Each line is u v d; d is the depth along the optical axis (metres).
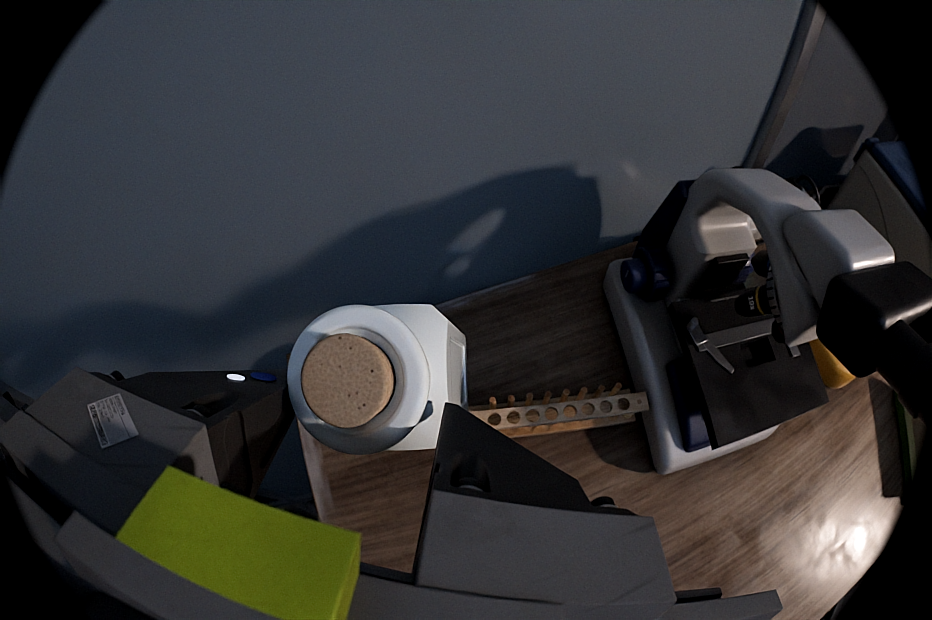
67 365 0.382
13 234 0.211
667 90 0.348
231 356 0.509
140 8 0.147
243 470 0.090
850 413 0.382
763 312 0.257
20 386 0.362
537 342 0.477
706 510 0.368
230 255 0.366
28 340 0.313
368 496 0.413
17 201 0.193
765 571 0.320
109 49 0.157
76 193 0.228
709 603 0.059
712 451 0.360
